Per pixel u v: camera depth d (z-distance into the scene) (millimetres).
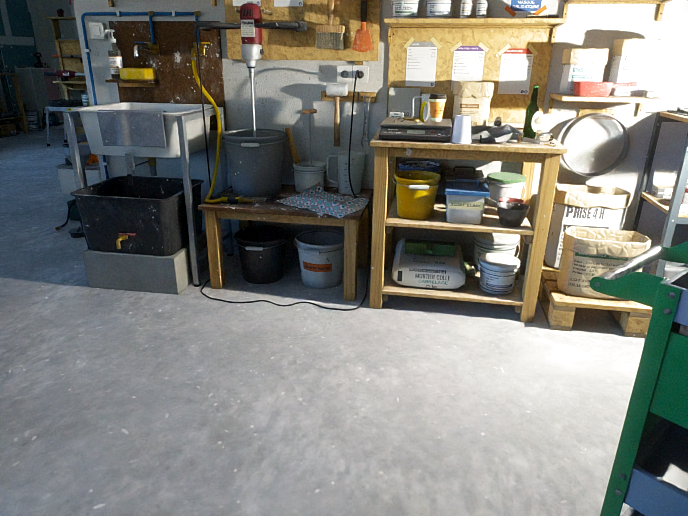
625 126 2542
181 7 2717
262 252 2665
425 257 2524
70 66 6775
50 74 6694
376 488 1457
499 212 2286
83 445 1604
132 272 2614
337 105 2683
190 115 2480
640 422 959
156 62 2827
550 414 1769
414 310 2486
